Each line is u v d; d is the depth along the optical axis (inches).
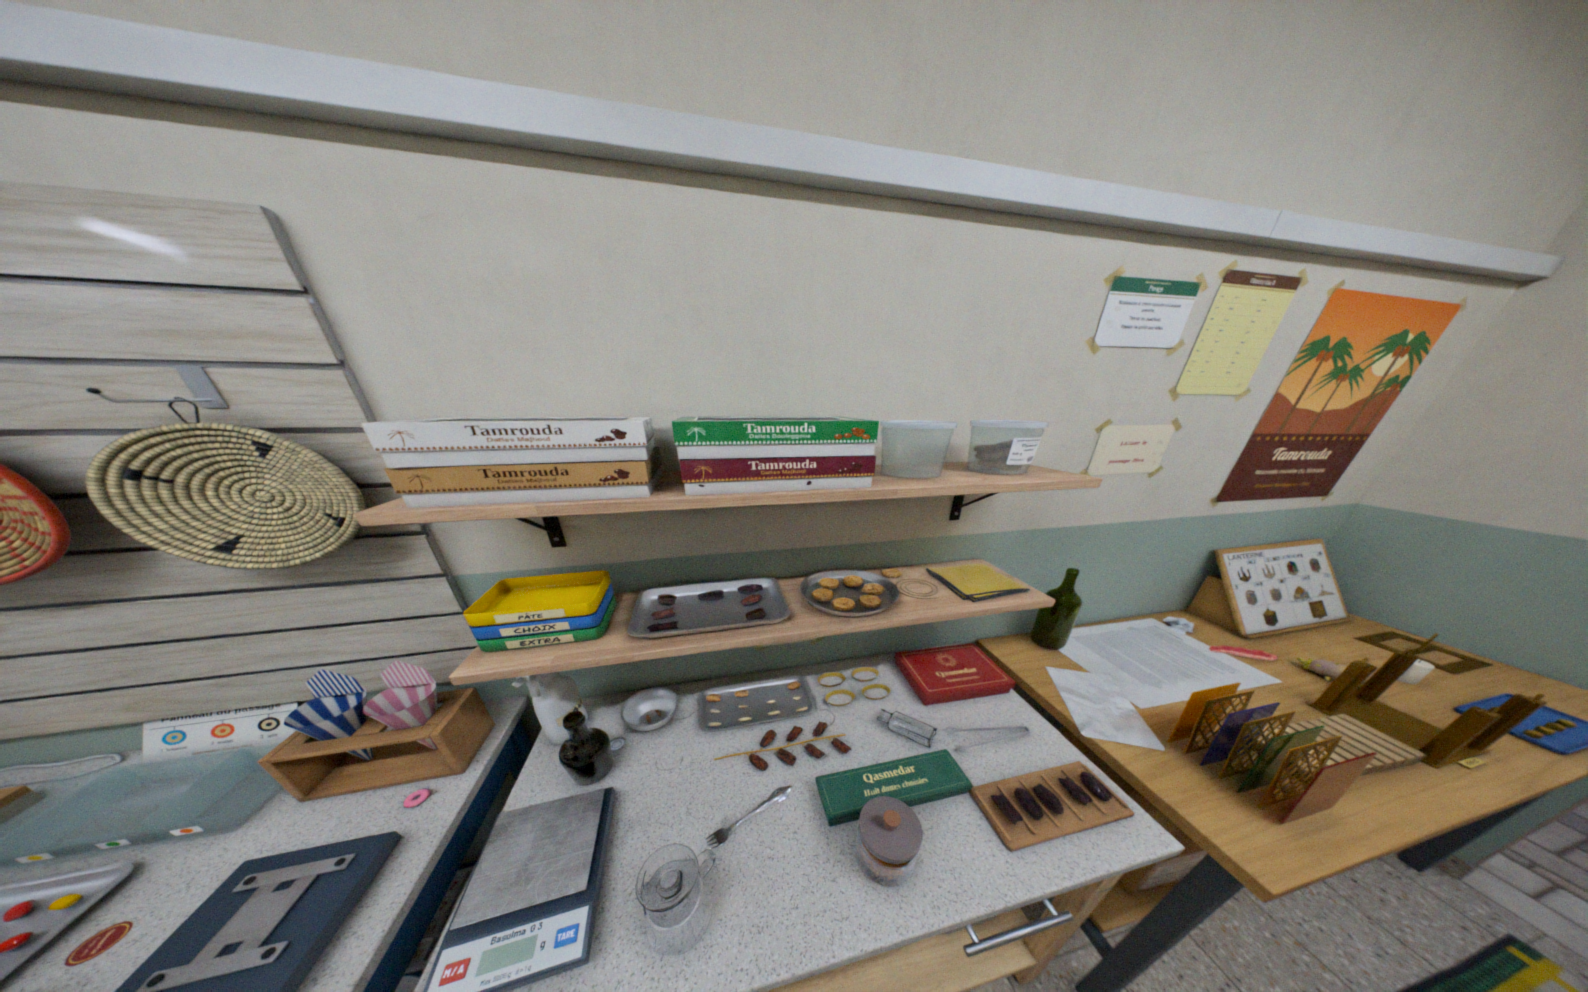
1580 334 34.54
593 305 21.62
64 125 15.26
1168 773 27.07
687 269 21.84
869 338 25.75
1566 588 36.20
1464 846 42.71
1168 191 25.81
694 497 19.25
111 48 13.98
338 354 19.83
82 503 19.98
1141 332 30.01
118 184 16.18
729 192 20.74
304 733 22.41
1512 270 34.01
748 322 23.73
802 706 32.83
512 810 22.89
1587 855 45.65
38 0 13.98
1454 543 41.45
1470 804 25.07
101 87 14.84
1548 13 26.14
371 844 20.37
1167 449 36.32
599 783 26.13
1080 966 36.38
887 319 25.47
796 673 36.89
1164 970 36.15
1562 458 35.78
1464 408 40.12
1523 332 36.90
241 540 20.95
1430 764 27.70
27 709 23.78
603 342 22.51
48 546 18.89
